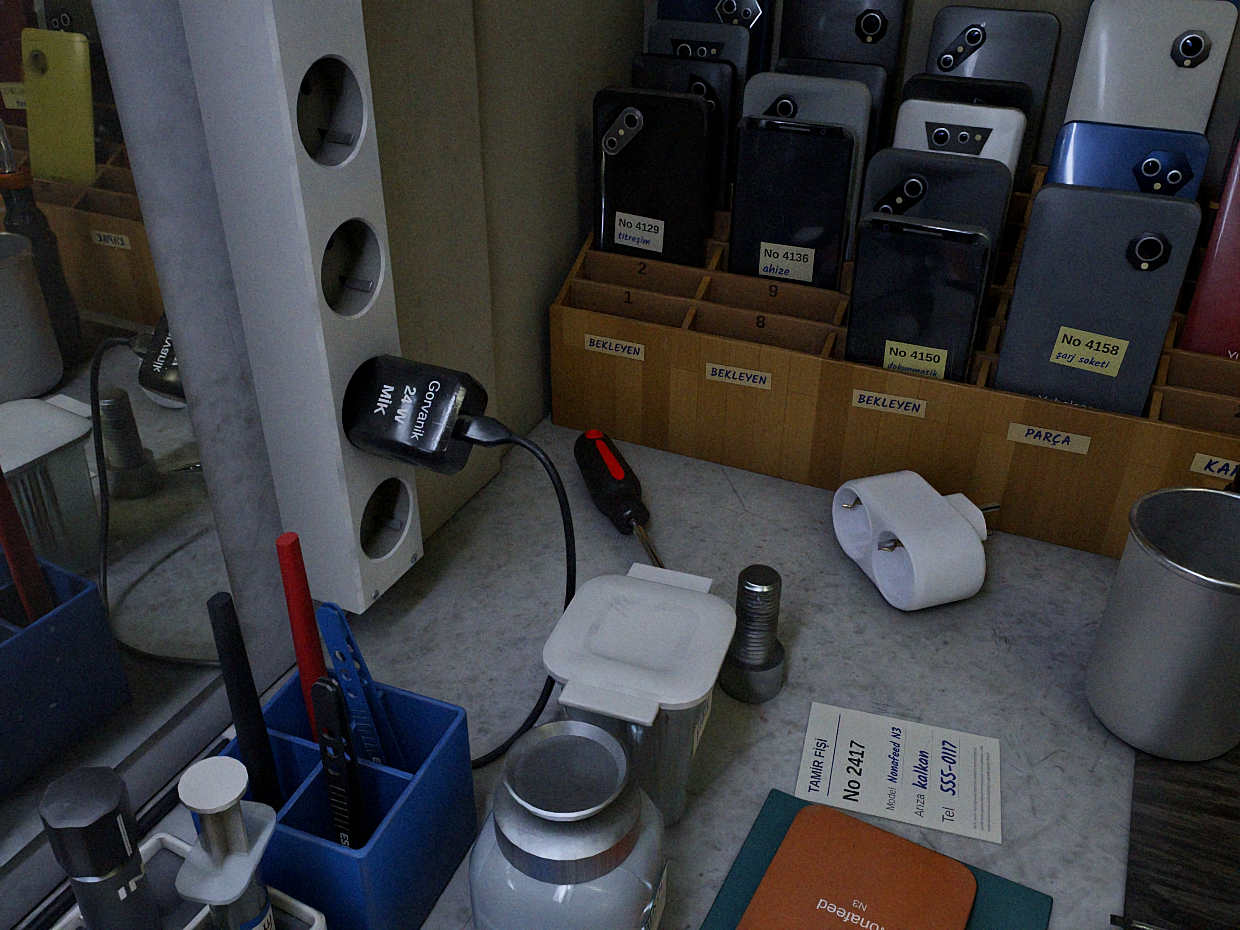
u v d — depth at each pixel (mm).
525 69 612
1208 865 424
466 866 425
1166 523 479
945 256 554
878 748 478
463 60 533
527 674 519
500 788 350
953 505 575
